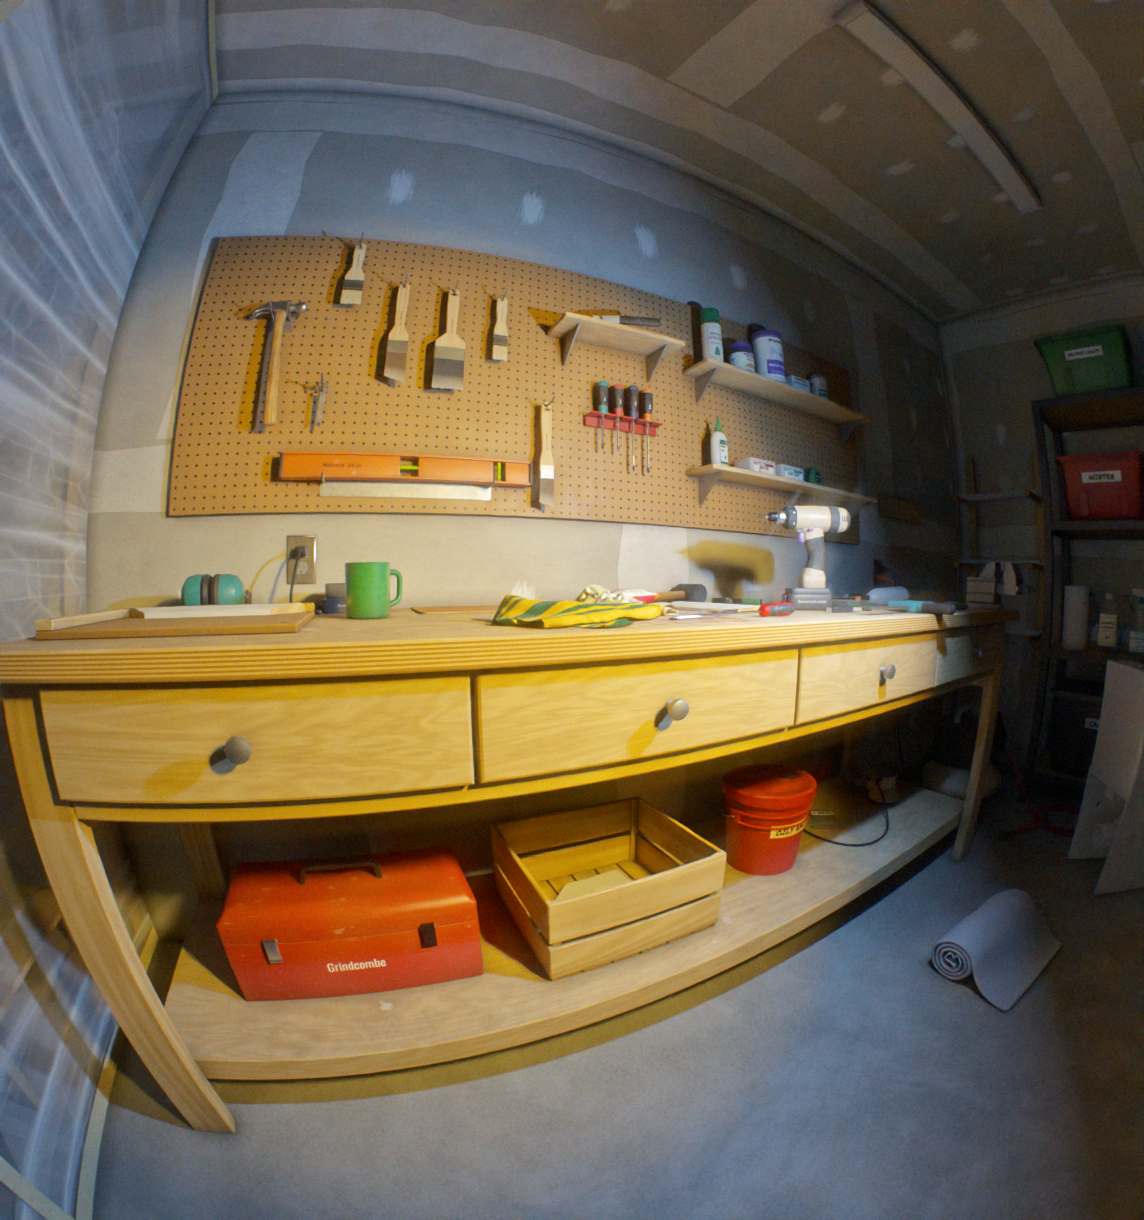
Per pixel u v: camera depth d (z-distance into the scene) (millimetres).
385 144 1013
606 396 1306
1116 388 1191
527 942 945
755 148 1265
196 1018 542
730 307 1565
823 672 842
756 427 1600
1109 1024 436
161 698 426
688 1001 952
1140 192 577
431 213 1111
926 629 974
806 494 1686
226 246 867
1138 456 1156
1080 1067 382
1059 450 1726
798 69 833
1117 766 962
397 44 761
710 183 1510
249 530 1016
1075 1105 300
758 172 1400
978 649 1148
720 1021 874
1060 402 1427
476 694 586
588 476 1347
